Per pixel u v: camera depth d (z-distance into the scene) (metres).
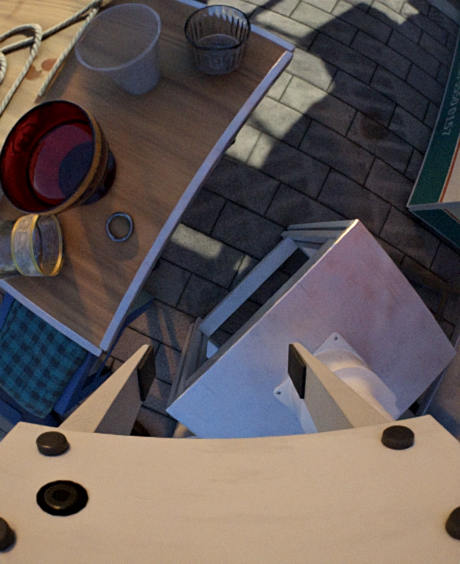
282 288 0.518
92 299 0.432
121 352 1.002
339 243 0.470
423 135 0.947
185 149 0.405
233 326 1.010
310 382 0.141
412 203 0.915
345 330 0.491
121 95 0.383
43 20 0.337
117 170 0.403
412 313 0.495
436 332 0.504
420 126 0.941
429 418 0.057
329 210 0.972
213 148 0.407
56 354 0.621
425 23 0.863
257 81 0.392
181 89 0.388
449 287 0.838
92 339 0.442
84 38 0.356
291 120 0.921
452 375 0.698
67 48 0.348
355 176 0.959
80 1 0.337
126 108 0.388
